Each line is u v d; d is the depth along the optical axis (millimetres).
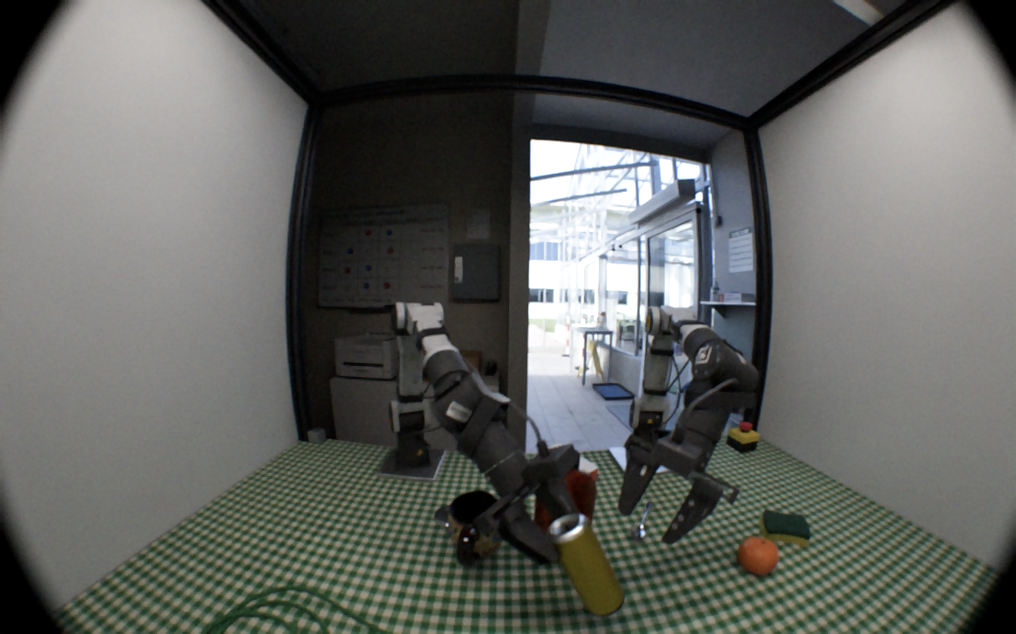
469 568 366
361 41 1040
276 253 633
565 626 263
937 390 251
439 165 1840
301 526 392
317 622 226
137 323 275
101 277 212
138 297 276
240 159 461
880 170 343
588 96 699
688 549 372
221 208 437
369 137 1802
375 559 358
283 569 291
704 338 355
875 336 394
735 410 293
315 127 661
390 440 1503
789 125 564
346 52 1093
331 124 1741
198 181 367
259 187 538
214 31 285
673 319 474
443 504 527
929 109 207
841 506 356
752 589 261
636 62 1214
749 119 679
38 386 122
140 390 274
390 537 414
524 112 1231
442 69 1340
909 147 268
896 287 344
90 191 177
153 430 287
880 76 276
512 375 1439
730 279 1869
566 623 268
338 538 387
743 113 1430
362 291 1858
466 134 1832
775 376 699
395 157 1822
